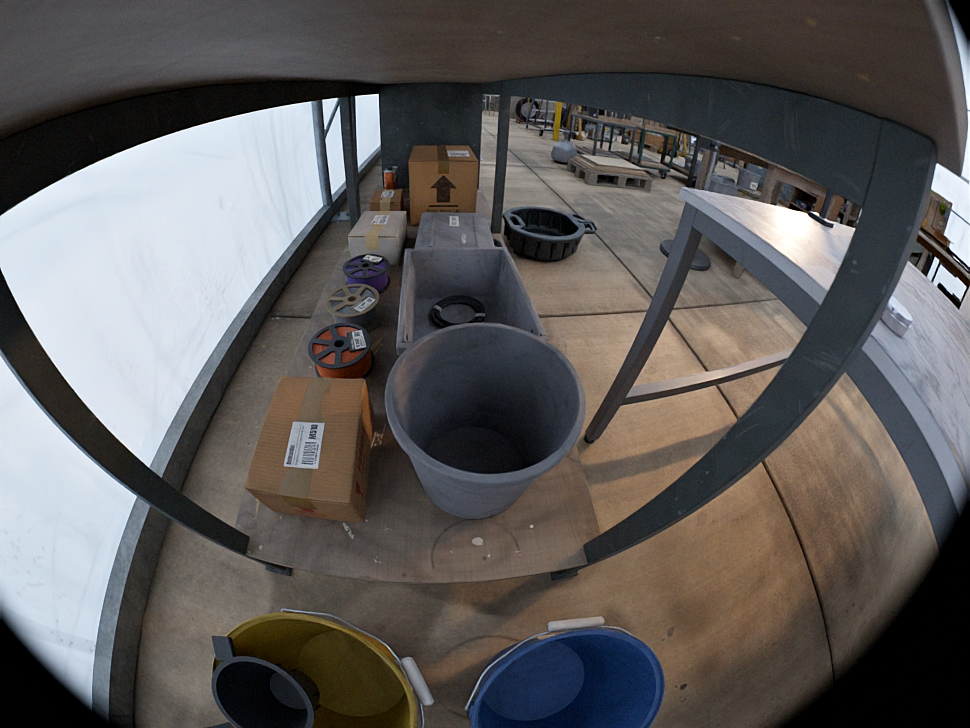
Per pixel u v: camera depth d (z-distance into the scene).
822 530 0.271
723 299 1.326
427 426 0.549
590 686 0.200
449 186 1.391
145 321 0.591
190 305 0.791
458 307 0.968
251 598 0.360
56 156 0.126
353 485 0.410
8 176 0.074
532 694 0.218
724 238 0.346
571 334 1.156
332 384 0.567
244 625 0.200
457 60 0.454
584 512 0.446
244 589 0.373
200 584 0.341
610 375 0.973
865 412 0.502
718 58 0.133
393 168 1.781
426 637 0.353
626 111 0.351
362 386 0.568
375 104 3.619
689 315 1.228
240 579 0.392
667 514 0.229
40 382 0.105
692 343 1.073
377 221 1.232
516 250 1.641
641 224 2.144
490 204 2.336
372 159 3.330
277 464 0.411
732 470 0.165
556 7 0.129
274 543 0.372
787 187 3.461
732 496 0.520
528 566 0.370
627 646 0.198
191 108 0.320
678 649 0.220
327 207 1.995
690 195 0.405
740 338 1.067
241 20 0.115
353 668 0.269
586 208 2.359
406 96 1.686
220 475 0.613
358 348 0.718
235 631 0.185
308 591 0.412
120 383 0.471
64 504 0.189
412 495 0.491
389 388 0.392
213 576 0.373
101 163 0.414
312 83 0.749
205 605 0.300
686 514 0.214
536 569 0.364
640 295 1.369
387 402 0.373
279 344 1.073
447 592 0.447
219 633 0.252
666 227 2.131
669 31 0.120
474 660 0.306
